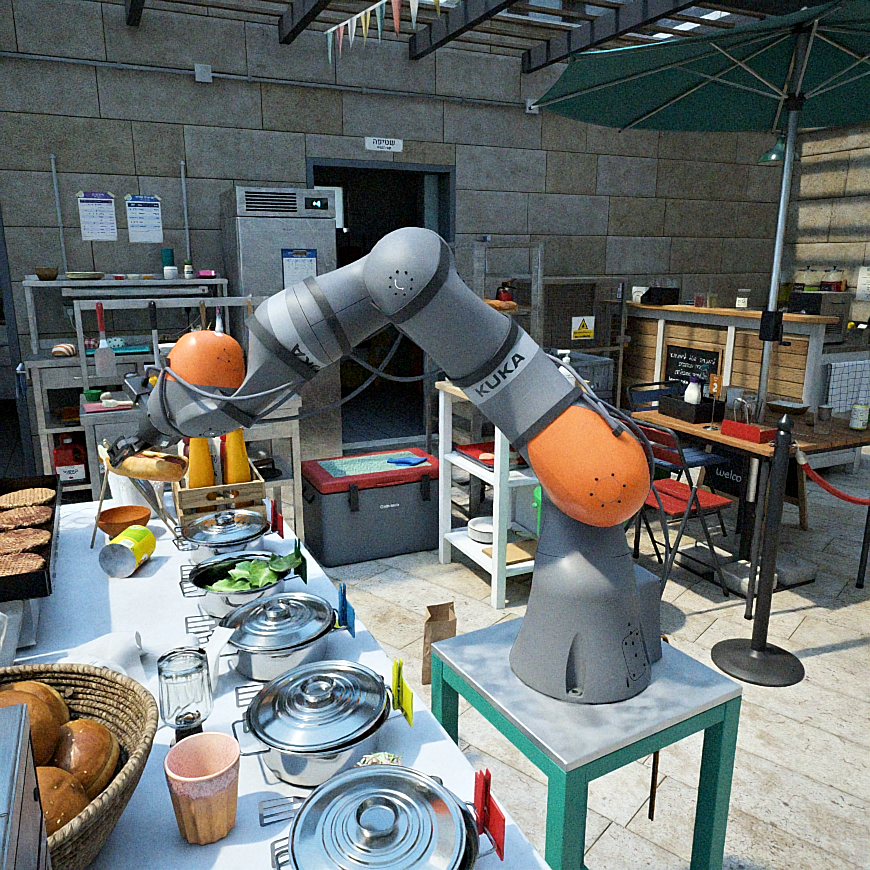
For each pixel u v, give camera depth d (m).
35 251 4.552
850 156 6.505
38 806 0.545
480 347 1.066
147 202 4.754
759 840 1.881
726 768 1.229
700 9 8.125
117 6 4.452
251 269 4.490
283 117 4.993
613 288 6.466
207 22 4.675
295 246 4.571
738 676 2.597
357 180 8.302
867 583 3.367
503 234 5.899
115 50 4.498
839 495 2.681
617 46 5.527
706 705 1.161
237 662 1.110
